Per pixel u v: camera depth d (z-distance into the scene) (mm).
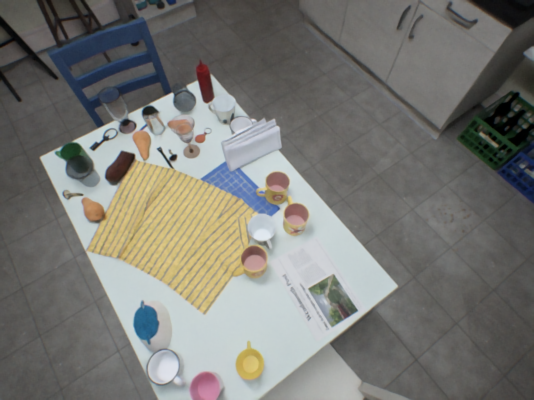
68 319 1760
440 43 1816
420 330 1734
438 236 1965
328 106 2410
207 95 1389
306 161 2200
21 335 1725
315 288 1079
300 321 1040
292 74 2553
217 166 1294
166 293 1078
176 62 2612
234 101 1316
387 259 1903
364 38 2246
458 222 2004
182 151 1325
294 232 1128
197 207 1208
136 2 2565
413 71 2059
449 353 1685
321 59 2625
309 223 1187
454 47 1763
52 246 1940
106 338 1718
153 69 2578
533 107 2096
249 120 1301
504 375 1641
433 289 1827
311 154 2224
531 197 2046
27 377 1639
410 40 1961
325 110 2393
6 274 1867
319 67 2586
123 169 1239
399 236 1965
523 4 1436
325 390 1214
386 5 1970
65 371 1651
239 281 1095
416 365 1661
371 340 1712
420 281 1847
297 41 2718
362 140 2275
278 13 2876
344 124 2337
